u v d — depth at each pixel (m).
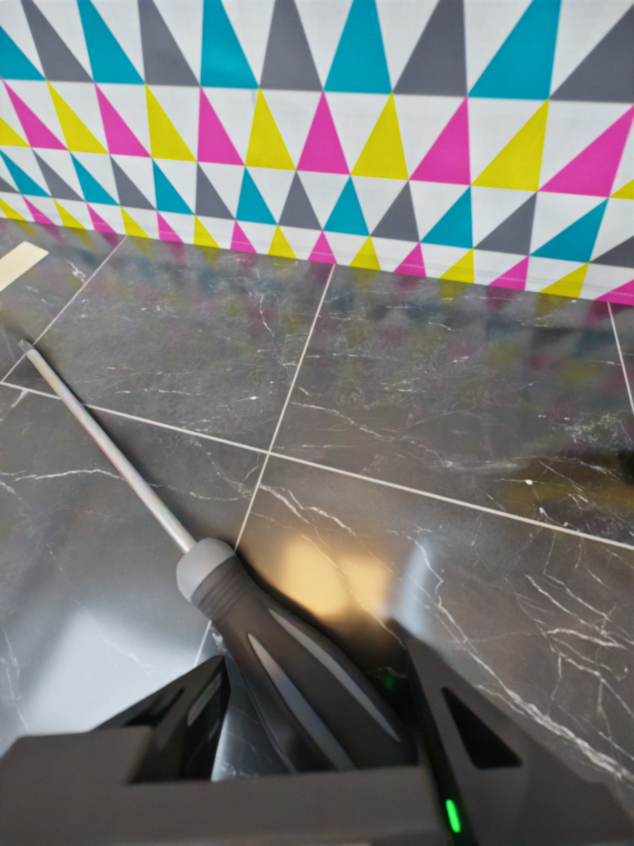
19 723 0.109
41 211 0.249
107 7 0.131
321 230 0.196
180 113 0.159
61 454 0.157
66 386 0.171
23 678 0.115
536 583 0.120
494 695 0.106
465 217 0.166
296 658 0.091
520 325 0.181
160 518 0.126
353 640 0.115
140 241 0.240
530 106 0.123
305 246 0.210
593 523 0.129
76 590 0.128
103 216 0.235
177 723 0.070
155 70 0.146
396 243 0.190
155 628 0.120
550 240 0.164
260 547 0.132
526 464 0.142
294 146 0.158
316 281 0.208
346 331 0.186
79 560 0.133
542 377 0.163
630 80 0.110
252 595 0.106
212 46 0.133
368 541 0.131
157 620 0.121
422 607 0.119
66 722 0.108
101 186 0.212
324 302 0.198
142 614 0.122
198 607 0.106
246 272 0.216
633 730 0.100
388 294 0.198
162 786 0.052
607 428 0.148
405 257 0.196
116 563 0.132
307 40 0.123
